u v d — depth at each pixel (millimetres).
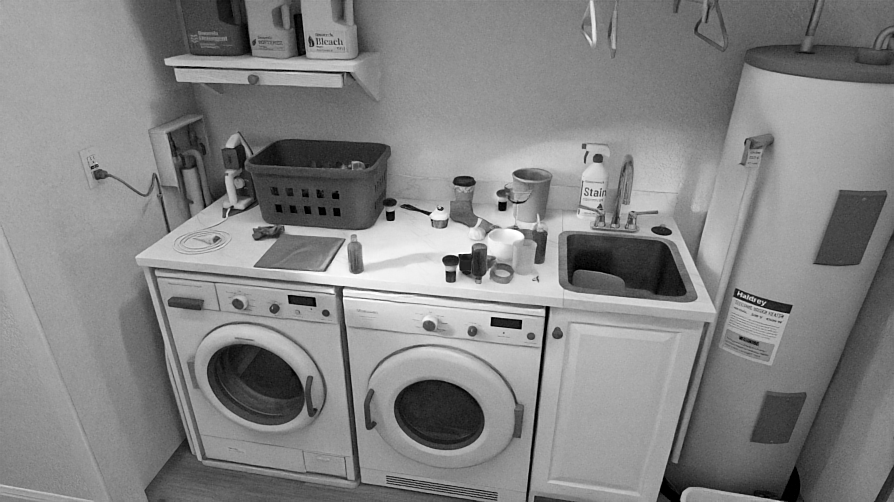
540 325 1568
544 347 1691
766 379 1644
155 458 2069
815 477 1924
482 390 1667
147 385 1989
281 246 1760
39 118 1472
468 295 1552
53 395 1583
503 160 2011
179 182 2004
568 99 1873
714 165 1886
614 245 1848
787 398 1650
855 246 1414
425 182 2090
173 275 1731
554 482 1863
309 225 1894
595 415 1698
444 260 1541
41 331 1476
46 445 1723
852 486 1711
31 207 1415
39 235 1445
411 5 1826
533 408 1720
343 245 1778
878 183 1345
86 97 1616
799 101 1337
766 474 1814
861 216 1375
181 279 1736
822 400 1923
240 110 2107
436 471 1928
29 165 1455
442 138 2014
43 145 1490
